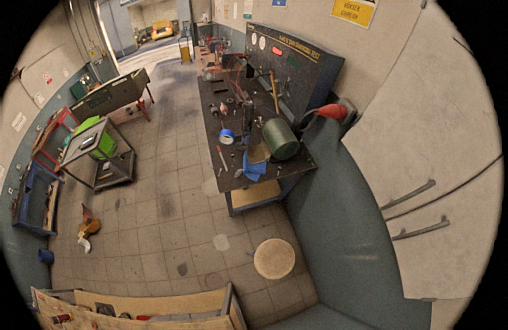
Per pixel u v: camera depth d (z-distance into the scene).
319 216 1.005
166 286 1.112
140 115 2.030
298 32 0.599
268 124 0.817
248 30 0.892
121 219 1.380
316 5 0.366
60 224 1.076
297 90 0.671
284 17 0.618
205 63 1.747
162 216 1.476
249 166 0.841
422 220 0.170
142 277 1.107
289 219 1.573
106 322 0.285
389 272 0.397
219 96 1.189
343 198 0.731
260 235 1.474
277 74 0.790
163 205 1.538
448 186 0.103
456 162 0.081
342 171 0.703
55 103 1.173
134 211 1.455
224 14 1.647
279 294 1.172
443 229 0.107
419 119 0.150
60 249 0.884
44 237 0.754
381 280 0.436
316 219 1.052
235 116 1.062
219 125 1.006
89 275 0.905
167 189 1.635
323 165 0.854
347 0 0.219
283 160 0.885
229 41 1.810
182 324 0.411
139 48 6.136
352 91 0.485
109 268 1.052
